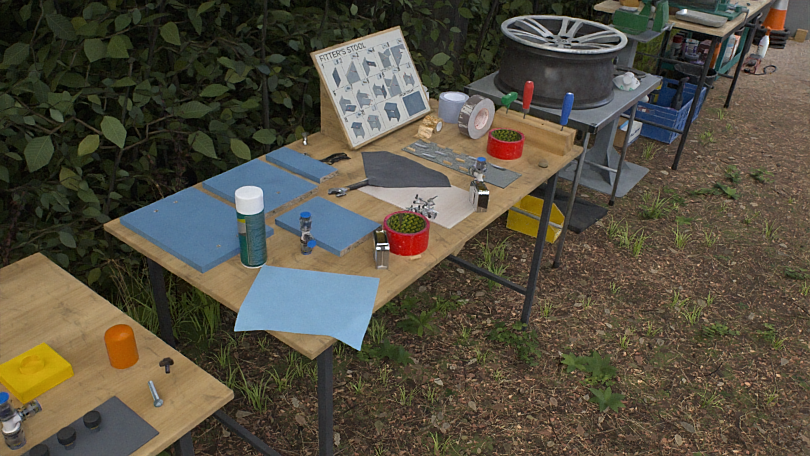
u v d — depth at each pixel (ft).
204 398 3.896
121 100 7.020
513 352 8.014
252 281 4.873
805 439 7.106
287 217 5.542
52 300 4.568
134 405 3.822
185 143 9.136
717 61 15.572
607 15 12.269
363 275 5.010
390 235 5.213
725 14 11.598
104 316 4.458
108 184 7.003
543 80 8.588
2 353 4.113
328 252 5.243
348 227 5.462
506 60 9.008
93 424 3.569
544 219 7.493
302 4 11.539
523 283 9.226
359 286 4.889
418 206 5.840
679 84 14.303
